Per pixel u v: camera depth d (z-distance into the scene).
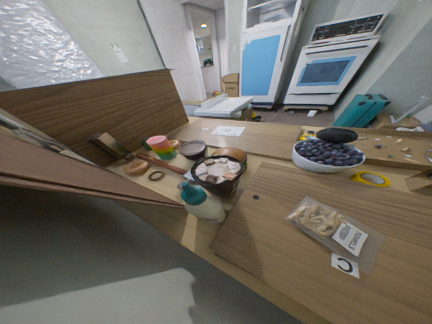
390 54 1.206
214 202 0.186
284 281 0.165
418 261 0.165
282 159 0.385
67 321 0.073
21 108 0.280
